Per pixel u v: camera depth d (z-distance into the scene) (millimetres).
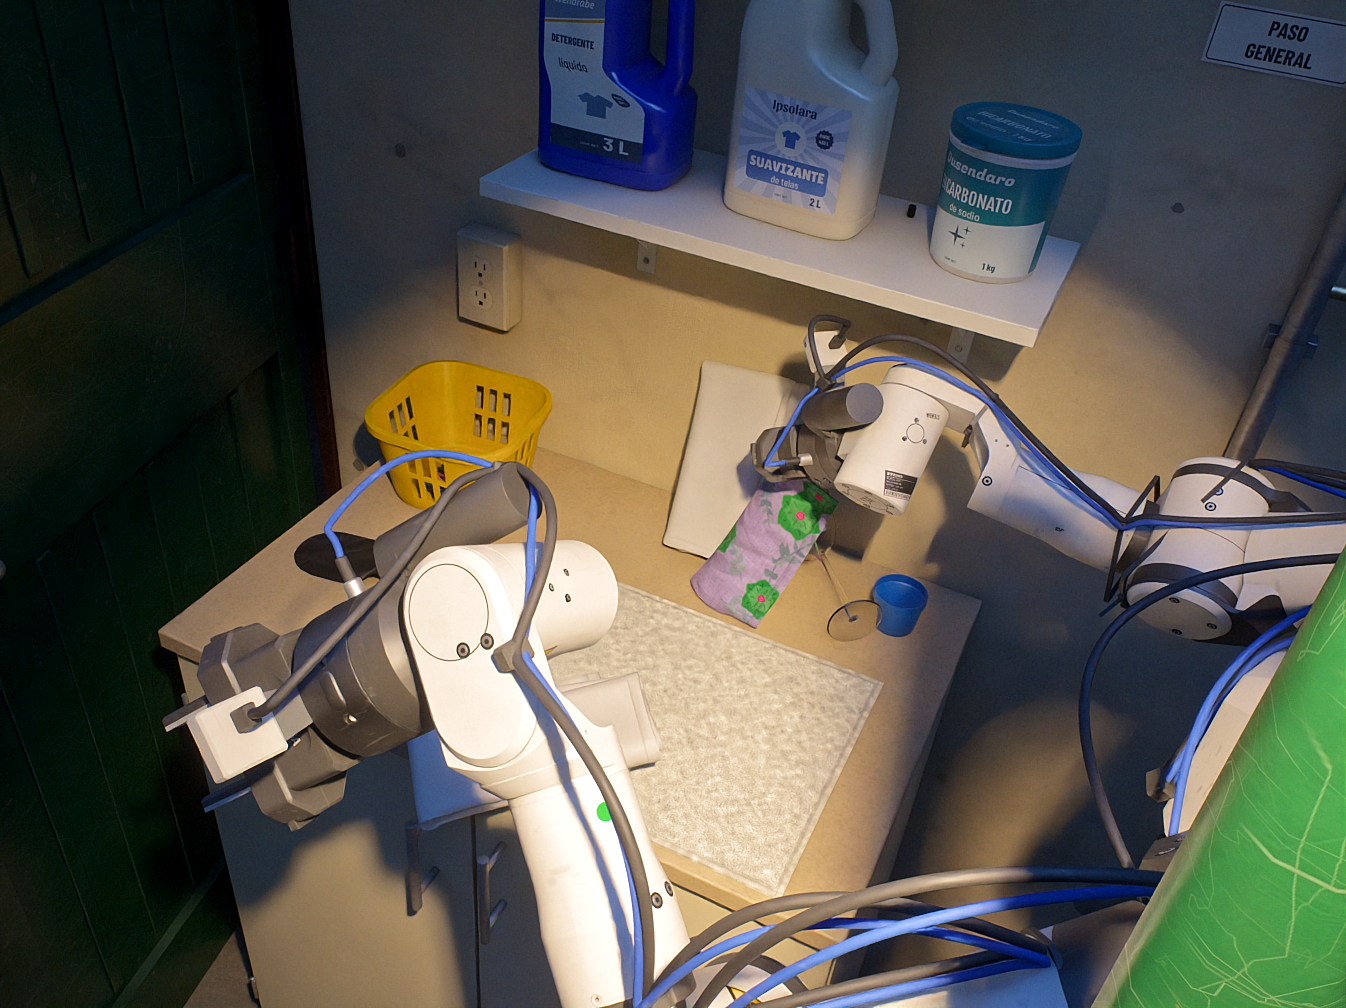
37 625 1311
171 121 1338
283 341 1653
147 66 1279
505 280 1434
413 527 632
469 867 1247
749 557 1309
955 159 1009
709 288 1358
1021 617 1406
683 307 1387
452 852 1246
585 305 1448
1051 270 1083
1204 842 232
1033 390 1247
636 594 1359
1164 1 1008
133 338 1334
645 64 1138
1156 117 1058
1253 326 1115
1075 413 1240
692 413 1463
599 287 1425
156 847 1662
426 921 1353
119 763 1527
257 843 1440
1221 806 226
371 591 586
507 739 557
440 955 1382
